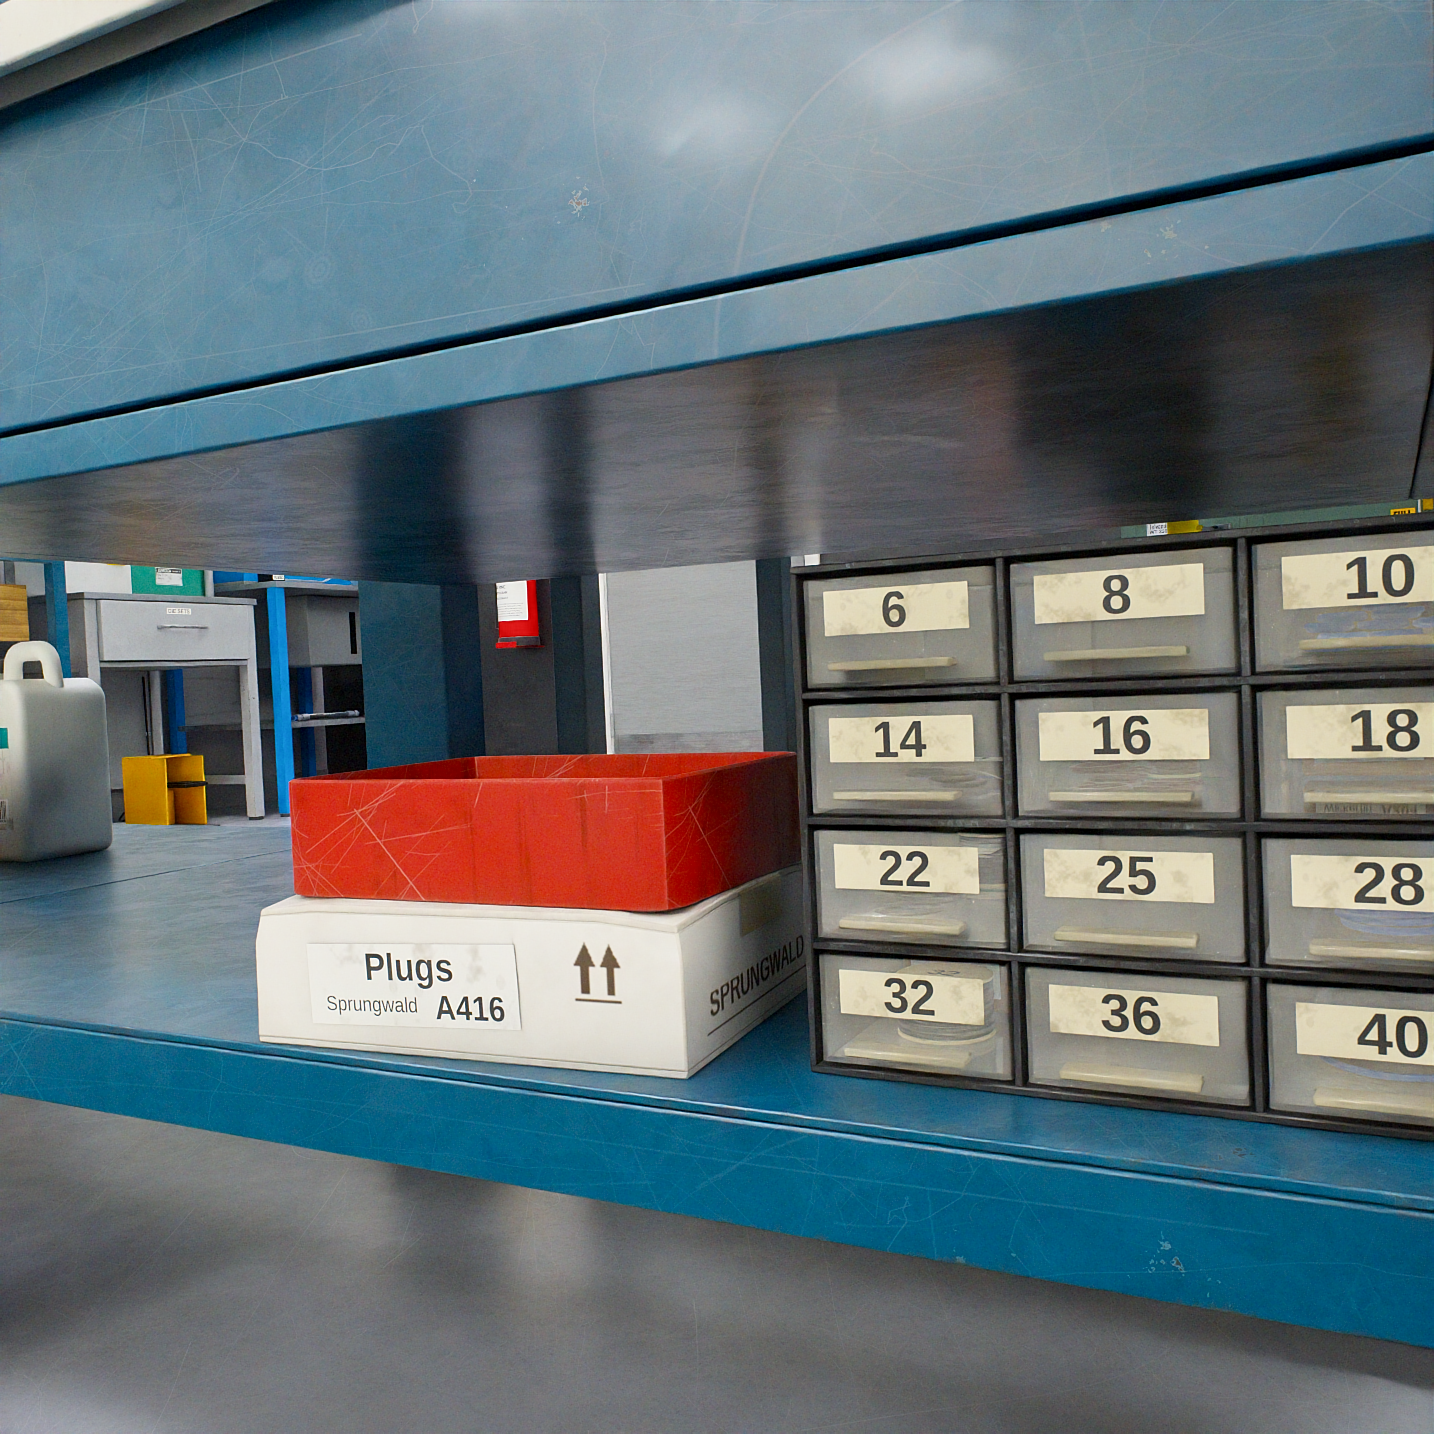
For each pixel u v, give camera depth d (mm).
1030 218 357
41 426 563
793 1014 547
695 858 488
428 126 452
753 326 395
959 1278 857
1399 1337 343
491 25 438
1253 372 449
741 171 397
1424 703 372
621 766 633
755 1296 845
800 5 386
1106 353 411
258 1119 540
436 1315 838
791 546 992
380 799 525
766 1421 703
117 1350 811
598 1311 834
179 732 4566
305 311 483
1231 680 396
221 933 795
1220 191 341
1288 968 394
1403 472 724
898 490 706
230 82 496
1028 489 726
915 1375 742
